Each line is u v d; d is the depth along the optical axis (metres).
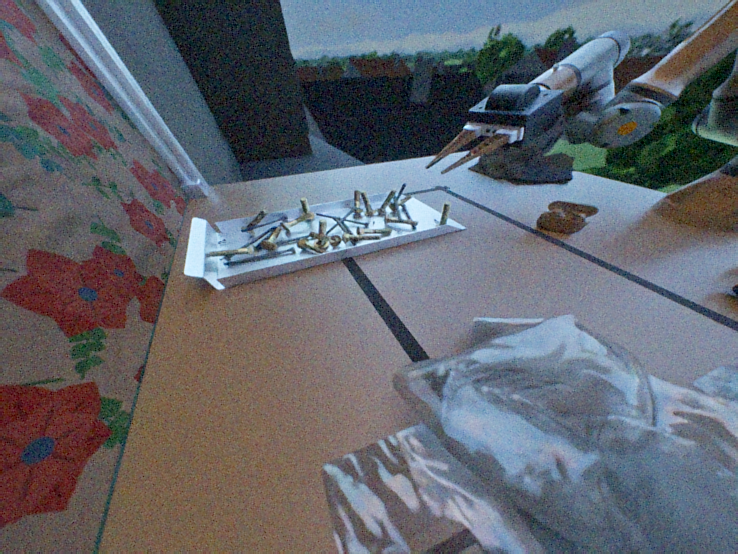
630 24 6.530
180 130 0.964
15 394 0.117
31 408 0.120
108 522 0.128
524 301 0.244
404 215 0.401
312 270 0.293
